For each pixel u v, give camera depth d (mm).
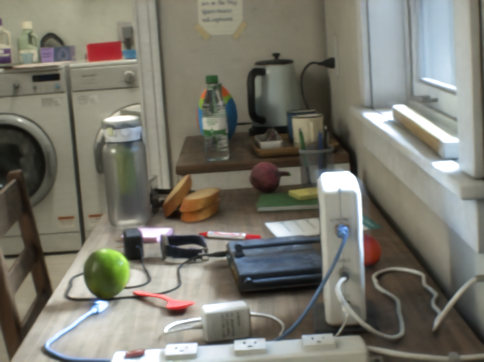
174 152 3121
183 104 3096
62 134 5022
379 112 2042
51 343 1301
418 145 1522
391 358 1156
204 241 1719
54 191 5071
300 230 1859
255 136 2706
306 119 2539
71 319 1402
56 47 5372
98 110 5004
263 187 2259
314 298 1159
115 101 4997
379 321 1296
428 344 1194
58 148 5034
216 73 3081
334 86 2907
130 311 1421
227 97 2851
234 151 2653
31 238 2132
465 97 1206
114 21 5714
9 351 1799
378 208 2159
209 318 1247
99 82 4976
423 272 1516
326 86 3090
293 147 2489
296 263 1491
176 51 3069
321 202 1229
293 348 1129
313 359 1110
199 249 1682
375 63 2118
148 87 3077
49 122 5012
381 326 1275
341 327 1194
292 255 1541
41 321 1402
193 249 1677
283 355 1112
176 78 3082
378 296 1408
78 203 5114
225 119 2493
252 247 1560
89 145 5033
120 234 1947
